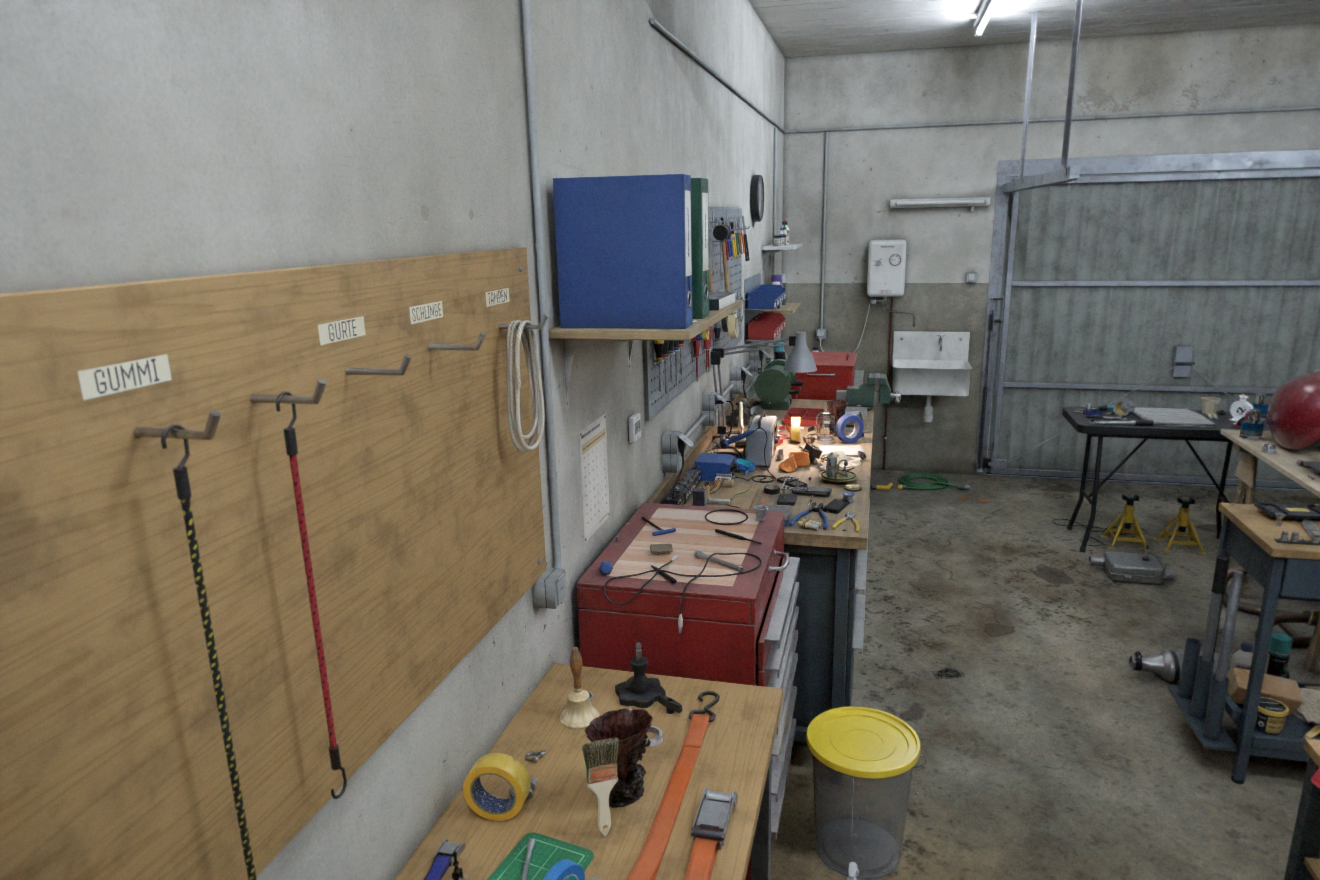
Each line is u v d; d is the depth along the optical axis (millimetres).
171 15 849
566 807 1485
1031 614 3999
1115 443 5880
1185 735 3056
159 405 839
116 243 800
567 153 1917
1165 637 3758
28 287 719
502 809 1457
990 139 5578
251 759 988
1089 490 5752
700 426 3513
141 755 836
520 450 1623
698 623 1995
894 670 3534
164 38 842
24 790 721
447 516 1419
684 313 1802
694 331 1826
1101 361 5761
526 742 1673
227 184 931
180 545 872
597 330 1822
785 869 2469
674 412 3048
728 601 1962
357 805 1225
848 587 2650
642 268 1797
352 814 1214
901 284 5769
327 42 1086
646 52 2500
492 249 1570
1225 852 2498
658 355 2667
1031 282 5711
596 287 1831
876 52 5610
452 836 1421
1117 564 4312
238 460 947
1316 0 4457
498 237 1593
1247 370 5556
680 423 3150
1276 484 5664
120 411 796
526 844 1395
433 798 1443
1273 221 5306
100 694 788
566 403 1977
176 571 869
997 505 5496
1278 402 3811
